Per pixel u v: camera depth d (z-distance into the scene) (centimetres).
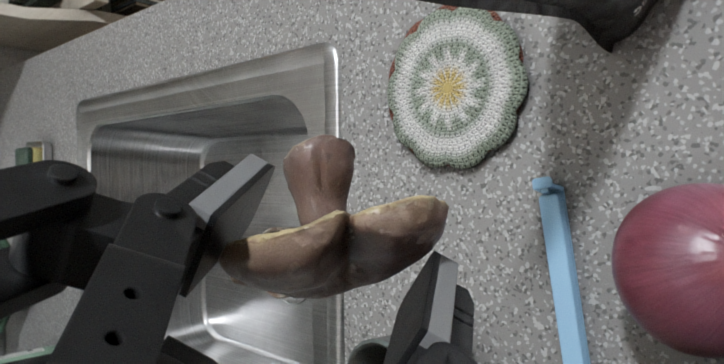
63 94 87.4
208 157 91.4
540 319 35.6
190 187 13.1
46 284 10.9
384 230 12.8
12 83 103.7
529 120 35.7
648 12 30.8
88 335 7.3
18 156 92.0
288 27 51.1
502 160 37.1
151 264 8.9
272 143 80.2
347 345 47.1
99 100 77.6
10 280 10.6
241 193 13.0
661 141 30.6
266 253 12.6
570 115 33.9
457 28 38.0
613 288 32.5
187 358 8.6
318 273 13.0
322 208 14.5
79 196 10.3
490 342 38.0
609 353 32.8
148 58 68.8
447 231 40.1
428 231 13.5
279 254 12.5
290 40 51.0
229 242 13.3
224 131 80.5
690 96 29.6
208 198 12.3
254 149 83.1
